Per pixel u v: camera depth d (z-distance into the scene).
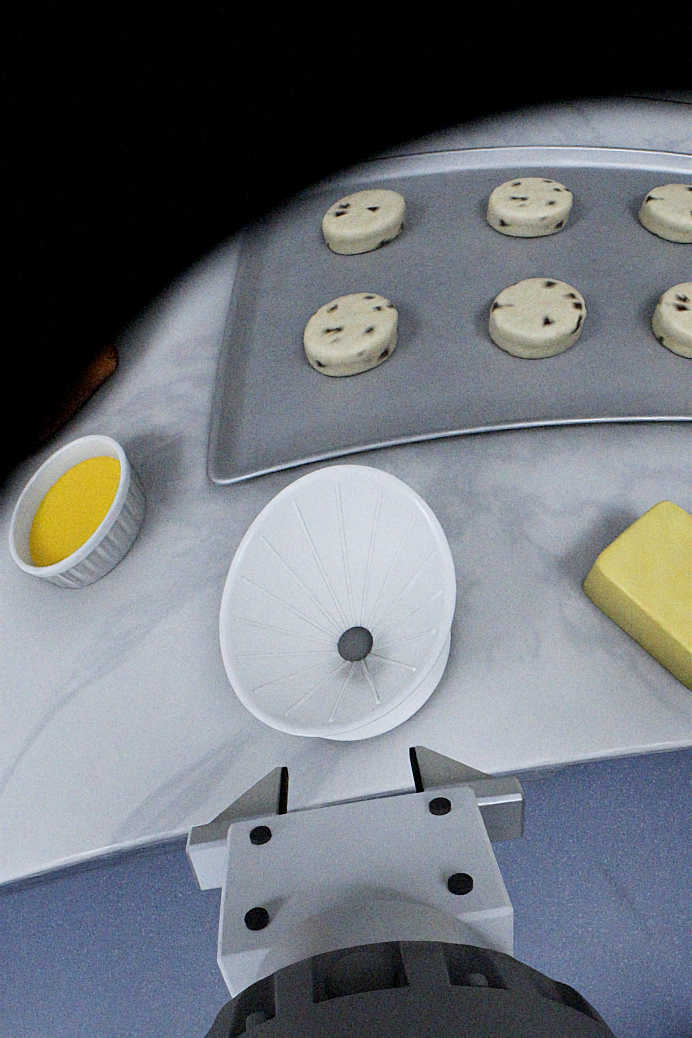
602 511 0.376
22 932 0.929
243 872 0.149
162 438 0.279
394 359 0.322
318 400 0.311
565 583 0.374
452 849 0.168
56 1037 0.965
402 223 0.293
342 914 0.132
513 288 0.313
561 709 0.380
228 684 0.319
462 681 0.362
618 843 1.311
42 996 0.951
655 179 0.353
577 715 0.383
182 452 0.286
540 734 0.377
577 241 0.345
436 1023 0.095
